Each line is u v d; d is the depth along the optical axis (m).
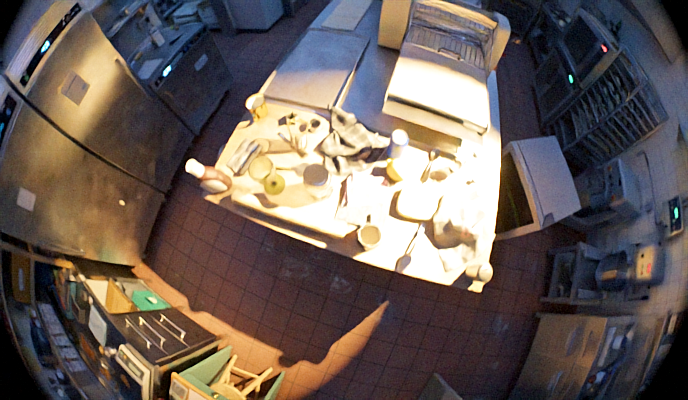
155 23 1.360
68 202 0.690
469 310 1.451
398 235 0.802
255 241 1.679
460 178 0.871
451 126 0.840
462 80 0.886
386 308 1.498
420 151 0.913
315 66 1.089
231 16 2.331
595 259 1.015
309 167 0.727
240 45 2.510
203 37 1.456
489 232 0.788
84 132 0.744
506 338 1.324
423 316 1.462
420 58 0.930
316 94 1.021
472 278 0.688
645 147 0.695
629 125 0.840
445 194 0.838
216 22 2.477
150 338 0.780
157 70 1.200
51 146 0.499
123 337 0.605
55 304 0.529
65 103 0.532
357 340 1.418
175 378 0.668
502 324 1.376
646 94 0.544
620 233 0.955
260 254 1.645
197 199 1.800
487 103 0.842
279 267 1.613
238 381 1.263
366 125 0.957
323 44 1.155
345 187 0.853
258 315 1.482
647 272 0.346
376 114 0.977
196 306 1.481
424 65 0.913
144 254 1.599
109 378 0.460
